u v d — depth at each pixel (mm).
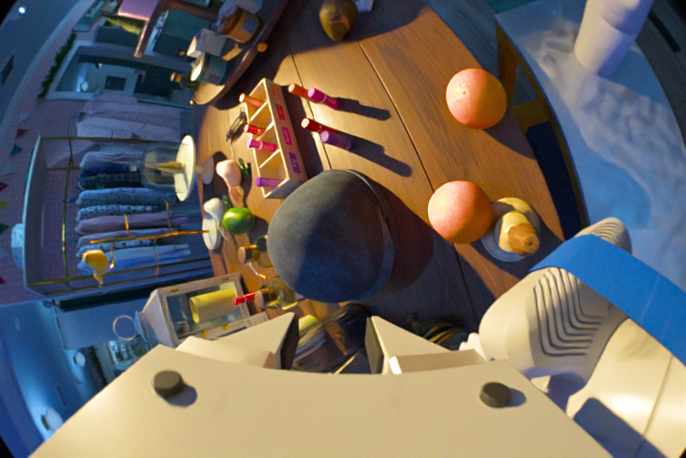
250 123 470
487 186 268
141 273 1534
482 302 280
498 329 54
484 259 277
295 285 284
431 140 305
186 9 384
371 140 359
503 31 286
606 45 118
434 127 300
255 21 405
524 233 132
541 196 228
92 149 1298
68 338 1332
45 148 824
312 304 463
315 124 353
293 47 448
